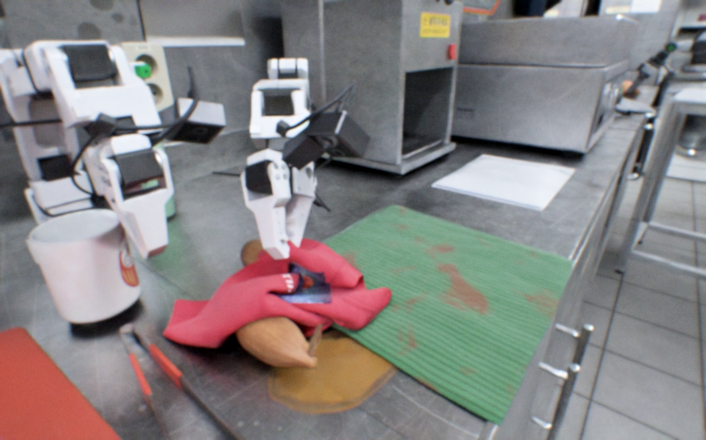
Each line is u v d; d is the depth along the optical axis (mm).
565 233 560
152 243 317
